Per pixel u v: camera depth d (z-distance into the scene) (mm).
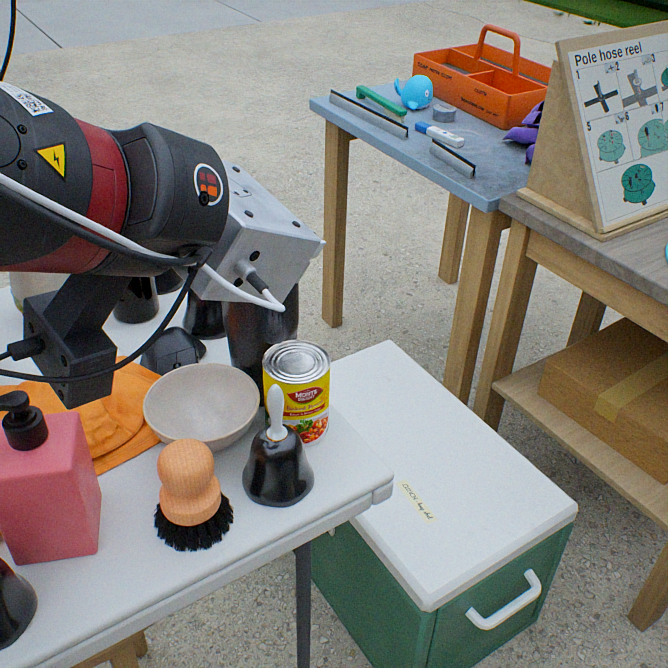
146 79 4097
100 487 745
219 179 384
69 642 613
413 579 1077
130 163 362
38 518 630
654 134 1261
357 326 2217
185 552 684
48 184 317
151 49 4585
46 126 321
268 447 706
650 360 1484
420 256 2572
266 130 3513
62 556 669
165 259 342
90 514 662
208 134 3451
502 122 1648
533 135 1528
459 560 1103
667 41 1272
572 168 1230
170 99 3837
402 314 2276
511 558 1143
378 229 2727
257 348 786
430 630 1110
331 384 1428
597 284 1239
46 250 334
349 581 1296
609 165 1205
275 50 4643
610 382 1423
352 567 1260
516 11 5720
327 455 791
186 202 362
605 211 1203
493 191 1391
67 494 619
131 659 1018
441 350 2131
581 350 1505
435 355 2111
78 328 432
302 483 734
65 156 324
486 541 1133
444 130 1646
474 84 1690
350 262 2525
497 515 1175
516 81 1730
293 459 712
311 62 4450
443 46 4828
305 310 2279
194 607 1433
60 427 637
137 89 3953
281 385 741
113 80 4067
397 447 1293
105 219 353
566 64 1151
